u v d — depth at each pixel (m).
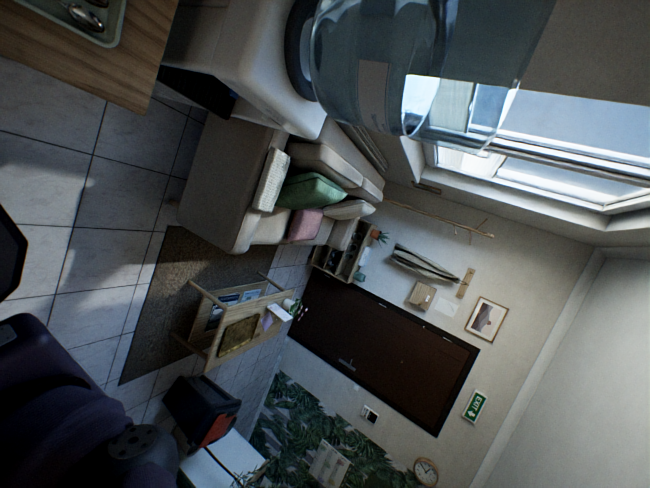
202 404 1.863
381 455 2.985
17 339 0.320
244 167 1.129
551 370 2.278
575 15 0.495
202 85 0.749
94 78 0.360
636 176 1.186
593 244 2.257
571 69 0.616
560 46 0.569
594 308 2.088
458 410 2.687
